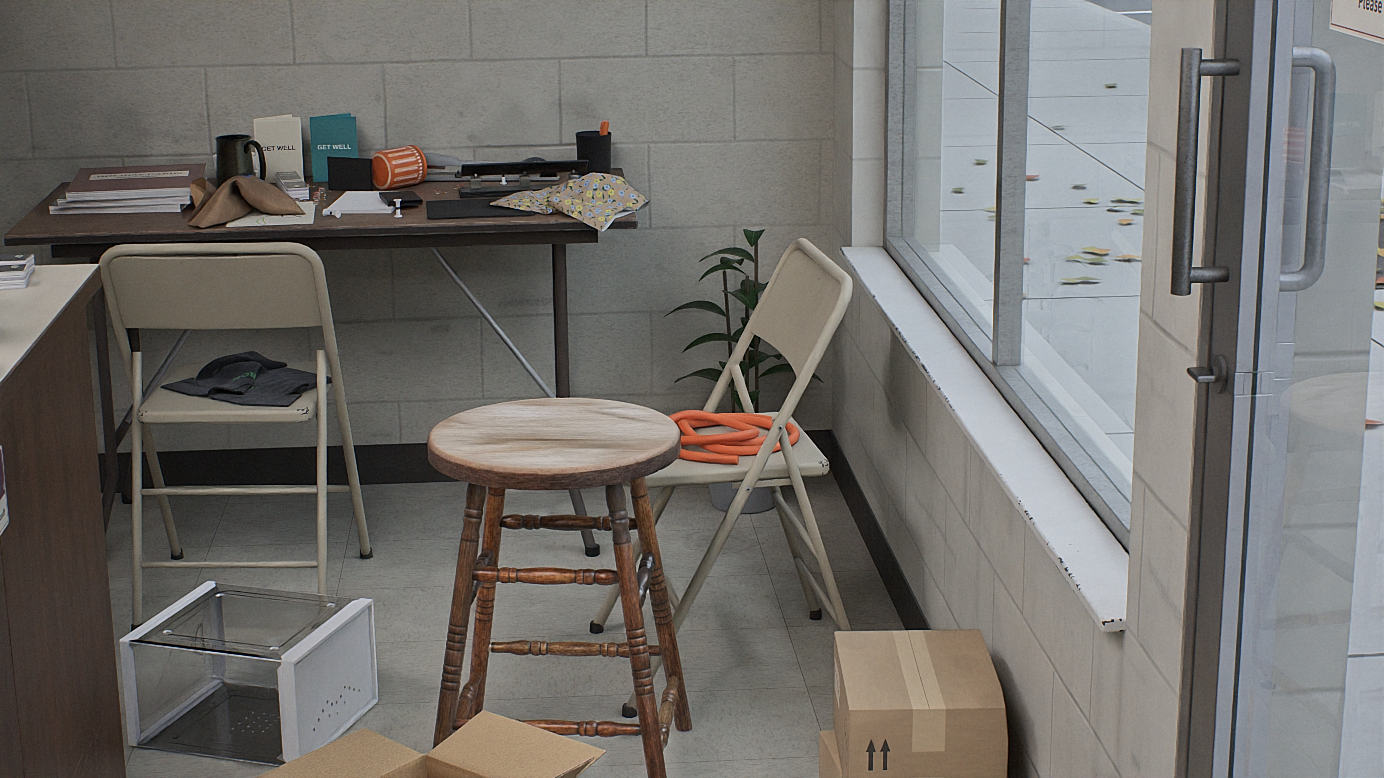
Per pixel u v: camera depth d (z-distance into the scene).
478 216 4.616
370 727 3.980
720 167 5.224
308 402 4.426
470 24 5.091
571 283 5.269
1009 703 3.476
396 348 5.276
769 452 3.931
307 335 5.251
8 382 2.702
